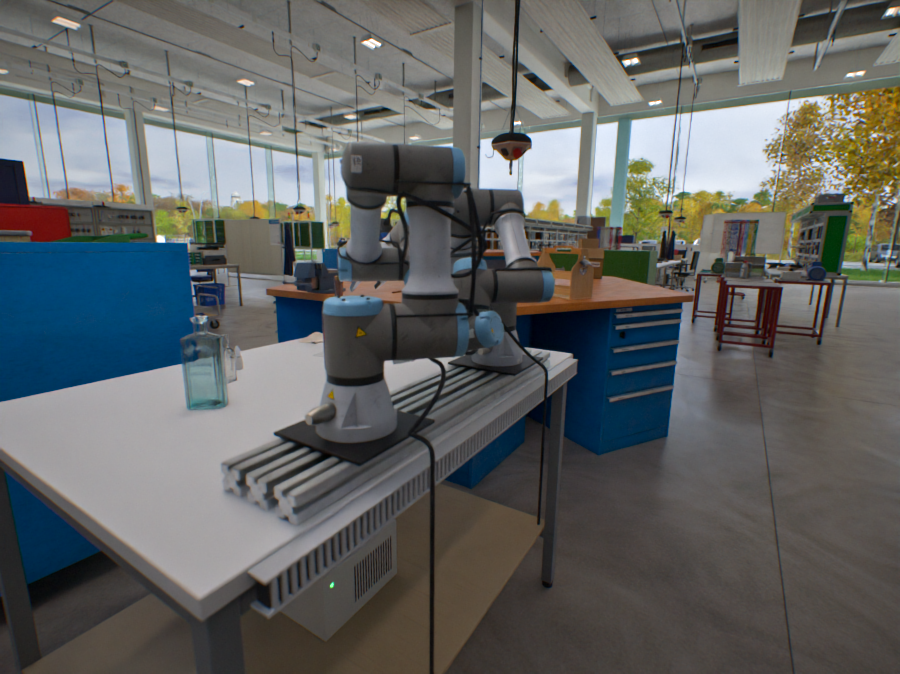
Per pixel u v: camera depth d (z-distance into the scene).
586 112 16.507
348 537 0.562
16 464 0.702
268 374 1.159
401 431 0.705
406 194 0.654
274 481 0.575
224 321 6.592
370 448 0.646
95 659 1.015
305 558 0.501
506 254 0.874
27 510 1.349
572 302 2.196
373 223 0.726
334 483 0.587
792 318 7.383
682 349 5.108
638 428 2.638
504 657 1.285
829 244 6.533
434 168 0.649
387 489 0.631
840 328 6.521
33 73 14.454
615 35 12.164
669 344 2.593
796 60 13.646
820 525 1.908
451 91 16.035
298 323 2.772
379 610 1.158
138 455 0.717
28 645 0.995
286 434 0.690
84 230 10.953
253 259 10.153
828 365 4.482
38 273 1.305
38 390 1.337
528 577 1.594
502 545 1.412
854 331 6.300
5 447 0.740
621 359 2.465
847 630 1.387
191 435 0.792
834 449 2.625
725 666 1.264
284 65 12.367
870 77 12.854
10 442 0.758
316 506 0.564
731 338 5.741
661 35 12.138
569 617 1.425
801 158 38.067
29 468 0.673
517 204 0.922
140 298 1.529
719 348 5.012
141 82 13.883
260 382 1.093
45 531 1.391
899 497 2.128
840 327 6.602
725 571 1.633
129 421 0.851
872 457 2.530
